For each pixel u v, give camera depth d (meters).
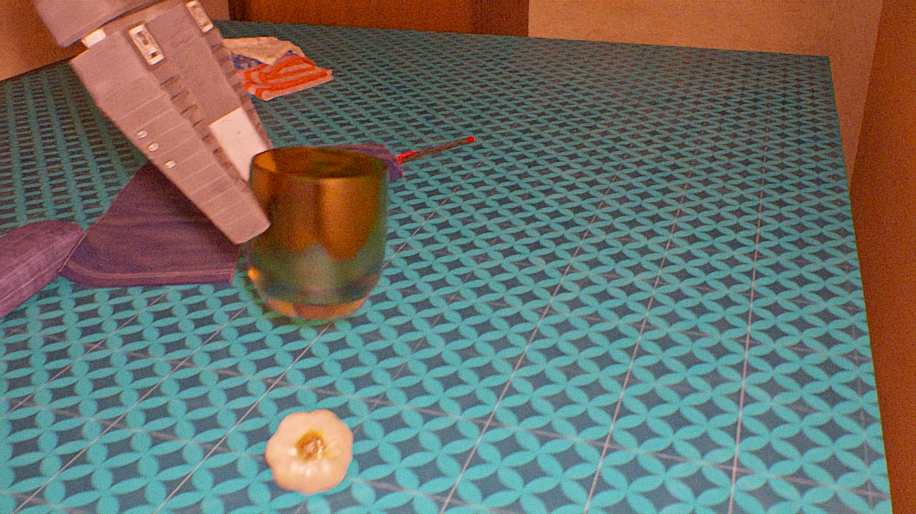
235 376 0.632
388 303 0.726
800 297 0.726
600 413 0.587
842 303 0.716
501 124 1.157
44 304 0.731
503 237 0.840
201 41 0.502
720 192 0.936
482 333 0.682
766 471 0.531
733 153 1.046
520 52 1.524
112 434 0.572
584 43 1.583
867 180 1.437
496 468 0.538
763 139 1.092
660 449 0.552
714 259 0.792
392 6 2.574
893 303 1.134
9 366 0.646
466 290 0.745
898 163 1.203
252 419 0.585
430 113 1.205
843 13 1.990
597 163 1.020
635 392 0.608
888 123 1.308
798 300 0.722
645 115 1.186
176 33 0.500
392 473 0.535
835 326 0.683
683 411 0.587
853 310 0.705
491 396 0.606
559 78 1.364
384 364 0.644
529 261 0.793
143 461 0.547
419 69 1.425
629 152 1.053
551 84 1.333
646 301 0.724
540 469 0.537
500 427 0.575
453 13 2.531
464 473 0.534
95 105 1.268
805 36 2.216
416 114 1.202
